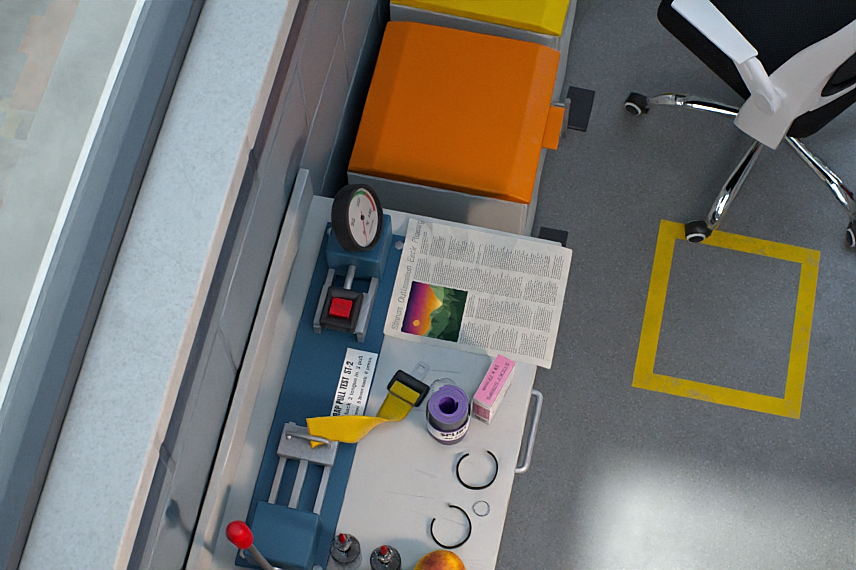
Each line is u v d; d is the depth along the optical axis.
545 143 2.755
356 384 2.382
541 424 3.248
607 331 3.336
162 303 1.886
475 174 2.708
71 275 1.861
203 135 1.986
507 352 2.416
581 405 3.265
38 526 1.767
